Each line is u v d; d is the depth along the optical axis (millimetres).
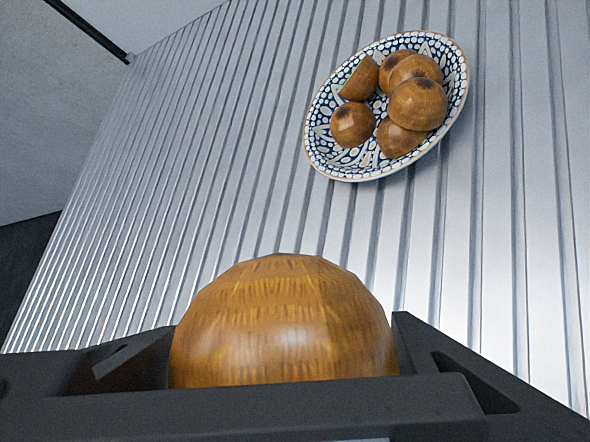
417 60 388
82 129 1893
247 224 539
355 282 88
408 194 408
